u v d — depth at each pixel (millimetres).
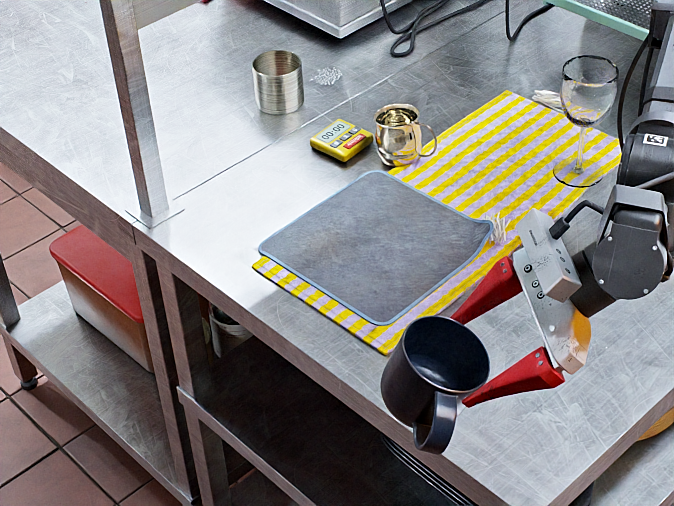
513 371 1023
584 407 1295
